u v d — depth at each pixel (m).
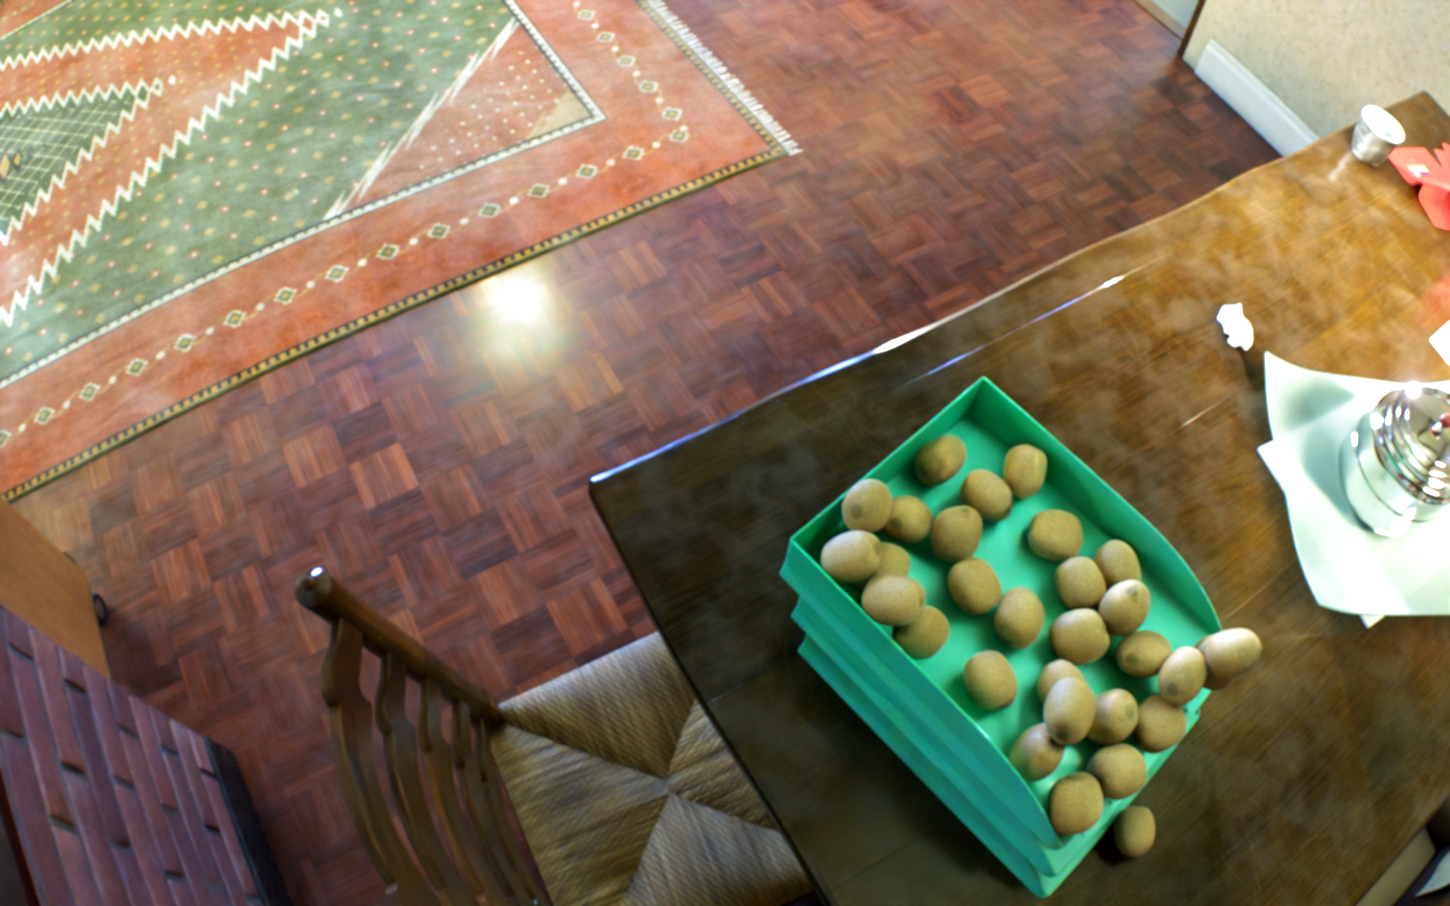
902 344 1.128
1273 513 1.015
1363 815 0.823
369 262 2.169
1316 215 1.278
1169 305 1.172
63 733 0.967
